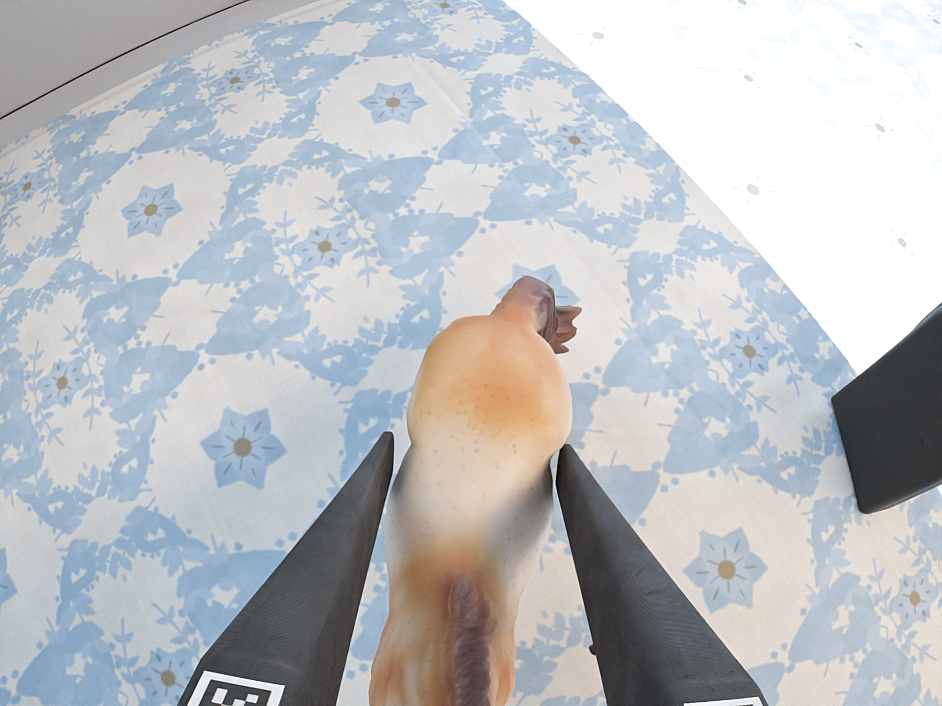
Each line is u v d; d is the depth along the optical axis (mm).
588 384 329
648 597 112
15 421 300
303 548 121
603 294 353
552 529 296
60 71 408
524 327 210
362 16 452
